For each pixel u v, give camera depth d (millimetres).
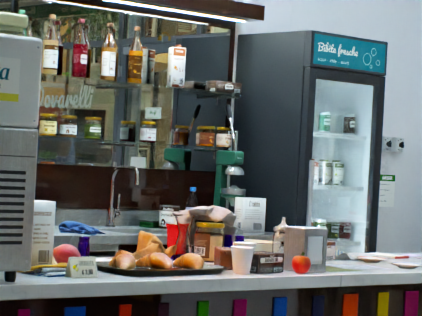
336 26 7230
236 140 6335
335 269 4068
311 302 3968
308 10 7069
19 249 3132
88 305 3380
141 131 6163
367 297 4148
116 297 3443
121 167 6012
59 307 3316
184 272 3573
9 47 3089
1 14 3156
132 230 6054
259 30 6819
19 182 3124
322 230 3944
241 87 6495
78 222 5511
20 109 3118
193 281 3492
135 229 6067
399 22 7605
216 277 3575
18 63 3108
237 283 3606
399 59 7619
